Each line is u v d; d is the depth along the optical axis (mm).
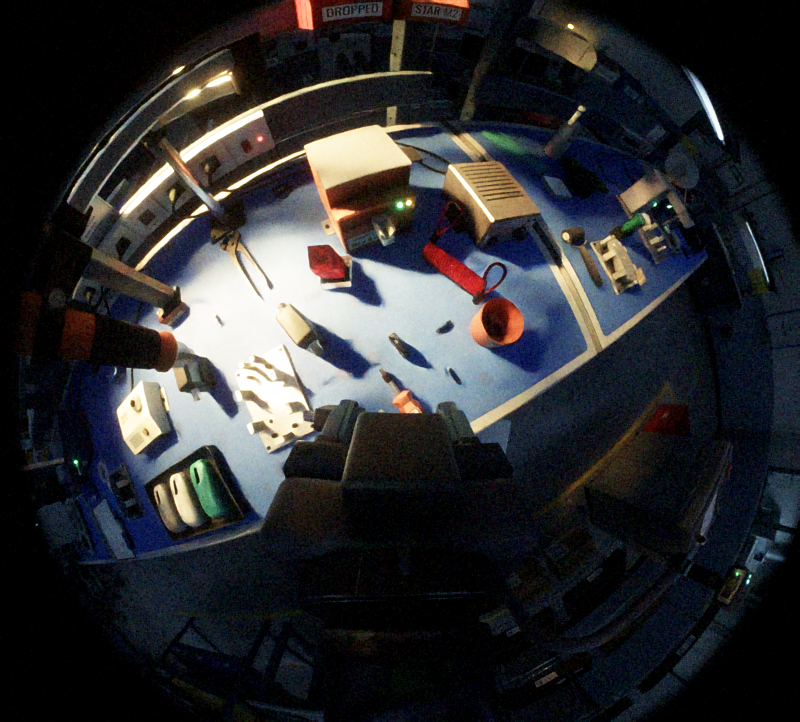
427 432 74
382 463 60
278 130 251
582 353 410
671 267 502
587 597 742
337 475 81
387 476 56
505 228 335
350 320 356
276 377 294
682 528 526
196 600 904
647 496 866
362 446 65
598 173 472
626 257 393
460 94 512
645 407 1488
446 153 394
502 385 382
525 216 315
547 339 398
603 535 1396
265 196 340
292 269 346
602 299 425
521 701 318
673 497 712
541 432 1330
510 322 360
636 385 1474
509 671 1092
